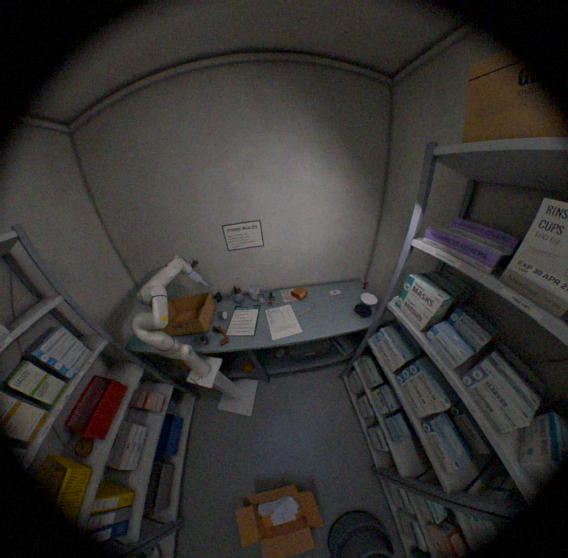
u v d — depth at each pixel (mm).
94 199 490
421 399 405
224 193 772
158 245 858
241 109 481
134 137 393
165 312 474
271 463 719
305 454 776
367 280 1374
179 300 1024
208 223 865
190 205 763
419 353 565
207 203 785
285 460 741
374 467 583
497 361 193
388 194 856
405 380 518
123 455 288
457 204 412
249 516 328
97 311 575
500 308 287
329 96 474
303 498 436
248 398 1197
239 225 918
